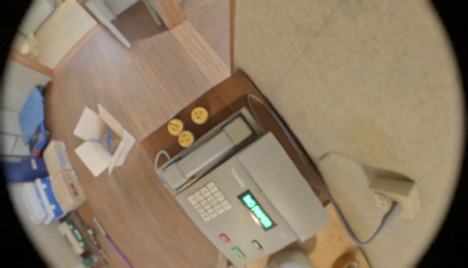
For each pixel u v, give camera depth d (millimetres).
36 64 986
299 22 180
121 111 1239
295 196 312
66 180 996
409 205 118
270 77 362
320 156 376
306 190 316
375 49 112
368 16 96
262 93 471
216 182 353
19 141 913
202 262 1074
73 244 897
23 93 956
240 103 450
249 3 234
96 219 1084
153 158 429
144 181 1165
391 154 156
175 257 1075
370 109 161
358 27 114
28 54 1141
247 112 389
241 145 379
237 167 347
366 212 286
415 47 71
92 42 1345
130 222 1111
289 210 307
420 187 116
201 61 1296
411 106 102
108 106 1244
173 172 343
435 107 74
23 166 727
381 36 97
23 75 837
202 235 1112
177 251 1085
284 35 224
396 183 154
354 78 160
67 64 1315
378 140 171
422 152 104
